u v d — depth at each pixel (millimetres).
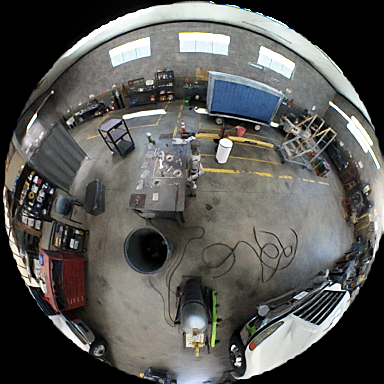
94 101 3821
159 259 1772
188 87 3954
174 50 2431
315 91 2421
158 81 3929
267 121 3171
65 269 865
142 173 1561
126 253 1138
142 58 2546
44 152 1019
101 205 2031
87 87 2829
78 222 1775
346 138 2192
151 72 3391
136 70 3094
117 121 2061
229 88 2355
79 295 894
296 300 800
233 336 892
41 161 979
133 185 1466
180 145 1847
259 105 2684
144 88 4173
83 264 1366
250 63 2729
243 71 3248
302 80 2335
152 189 1447
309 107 3674
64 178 1859
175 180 1519
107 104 4455
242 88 2277
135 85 3887
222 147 2347
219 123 3617
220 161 2745
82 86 2572
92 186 2007
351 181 2423
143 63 2823
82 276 1212
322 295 561
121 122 2090
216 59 2876
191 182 1805
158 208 1333
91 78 2445
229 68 3243
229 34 1438
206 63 3125
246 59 2581
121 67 2662
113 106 4604
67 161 1909
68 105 3112
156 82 3748
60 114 3269
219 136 2639
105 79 2941
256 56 2261
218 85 2307
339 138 2817
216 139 3028
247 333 657
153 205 1347
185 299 901
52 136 1137
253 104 2702
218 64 3119
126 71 2978
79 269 1206
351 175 2384
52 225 1566
